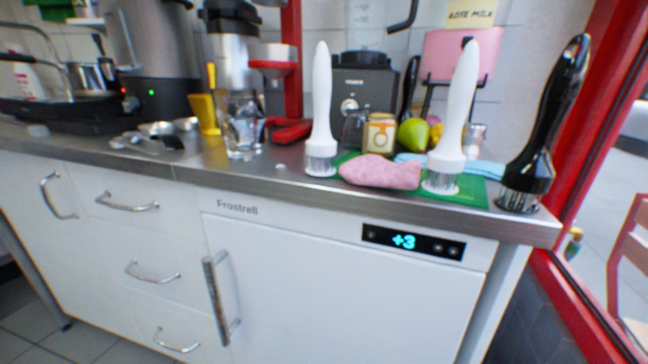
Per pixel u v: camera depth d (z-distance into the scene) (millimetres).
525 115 762
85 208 697
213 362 830
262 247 512
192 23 972
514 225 322
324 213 430
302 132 670
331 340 562
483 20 527
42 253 903
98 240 748
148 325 871
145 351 1034
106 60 709
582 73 267
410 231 393
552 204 698
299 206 441
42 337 1078
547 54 693
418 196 369
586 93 626
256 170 449
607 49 585
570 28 660
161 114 831
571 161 648
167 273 700
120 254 738
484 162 503
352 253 446
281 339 621
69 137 621
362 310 495
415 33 765
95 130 642
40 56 1293
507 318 803
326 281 494
